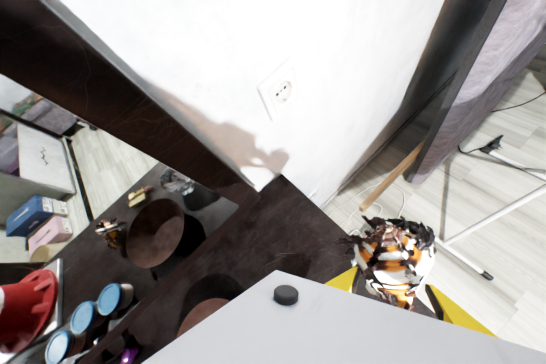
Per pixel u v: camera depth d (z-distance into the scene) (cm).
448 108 64.9
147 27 16.8
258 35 23.8
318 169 70.5
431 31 57.9
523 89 116.1
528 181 98.9
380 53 46.3
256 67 26.5
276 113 33.9
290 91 33.2
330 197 116.2
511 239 92.3
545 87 113.2
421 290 94.4
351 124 63.5
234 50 23.0
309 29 28.2
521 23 42.0
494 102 95.5
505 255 90.8
